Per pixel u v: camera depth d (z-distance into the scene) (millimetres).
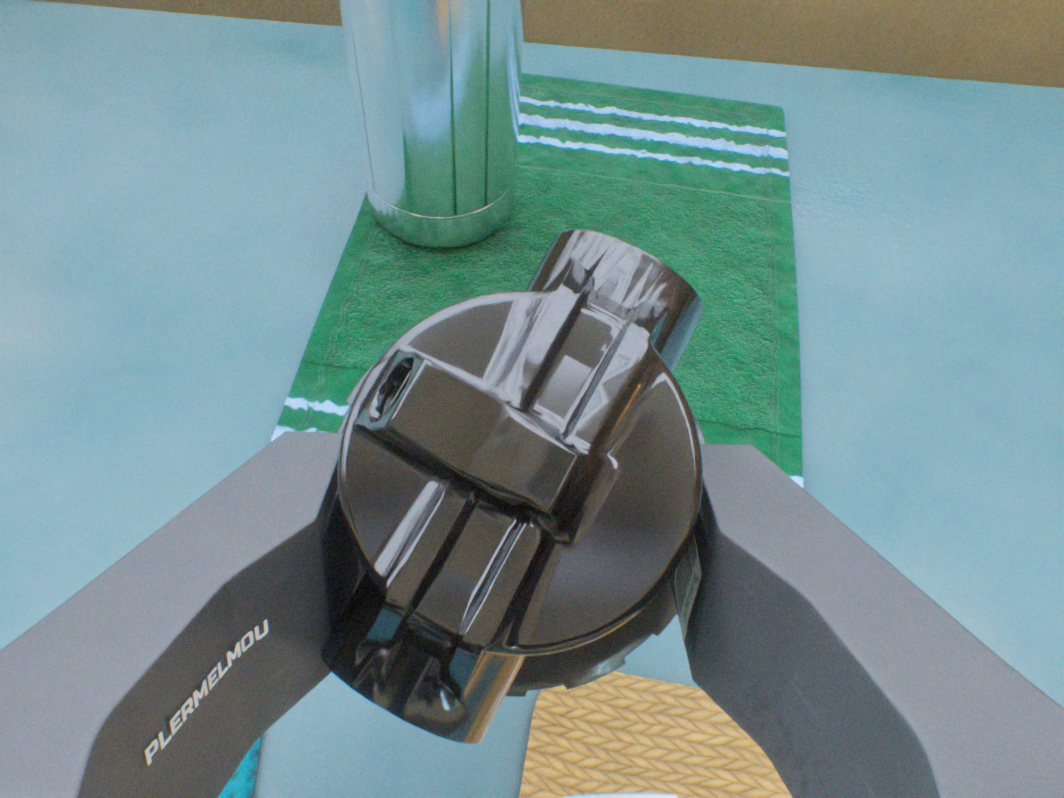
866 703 80
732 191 406
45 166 397
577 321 101
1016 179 428
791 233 392
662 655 283
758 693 100
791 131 440
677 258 379
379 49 292
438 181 337
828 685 86
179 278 363
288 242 378
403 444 92
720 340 354
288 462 108
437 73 295
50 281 359
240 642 92
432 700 98
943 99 462
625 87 446
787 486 107
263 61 449
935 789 69
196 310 354
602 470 97
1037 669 287
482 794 257
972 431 340
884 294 379
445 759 262
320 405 326
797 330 360
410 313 354
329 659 102
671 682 278
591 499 97
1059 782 69
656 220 392
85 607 83
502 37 296
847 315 371
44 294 355
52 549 293
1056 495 326
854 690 82
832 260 389
